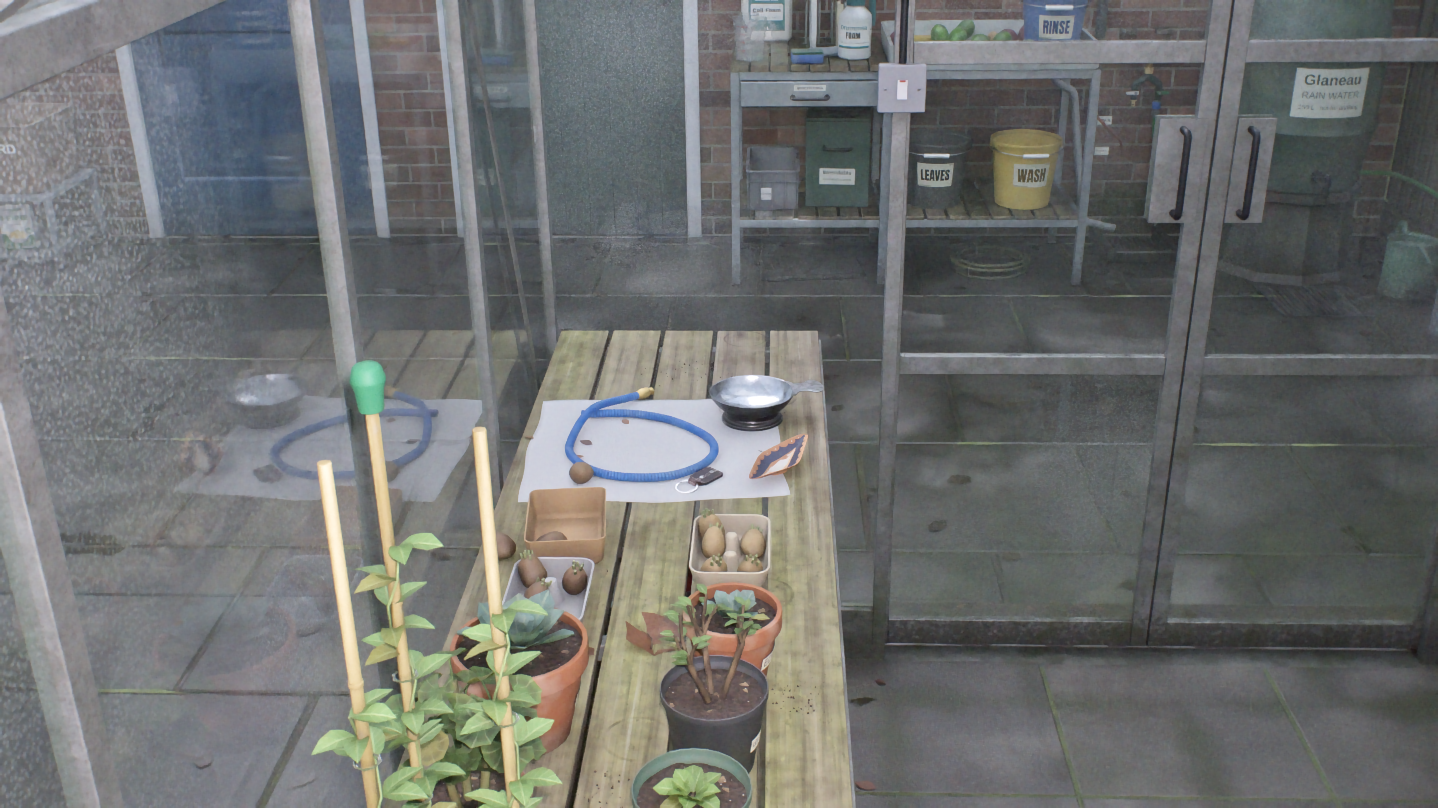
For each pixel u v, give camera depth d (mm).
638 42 5486
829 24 5428
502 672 935
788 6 5201
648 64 5519
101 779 902
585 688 1654
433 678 1302
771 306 5050
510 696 947
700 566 1889
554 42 5498
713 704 1483
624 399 2365
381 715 893
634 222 5789
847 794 1479
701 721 1438
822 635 1747
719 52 5491
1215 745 2781
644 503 2064
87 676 883
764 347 2605
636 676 1674
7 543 821
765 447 2225
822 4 5398
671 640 1443
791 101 4940
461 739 1241
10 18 827
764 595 1658
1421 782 2674
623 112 5602
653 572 1888
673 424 2297
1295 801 2632
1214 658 3045
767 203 5193
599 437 2266
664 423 2311
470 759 1275
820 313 4979
